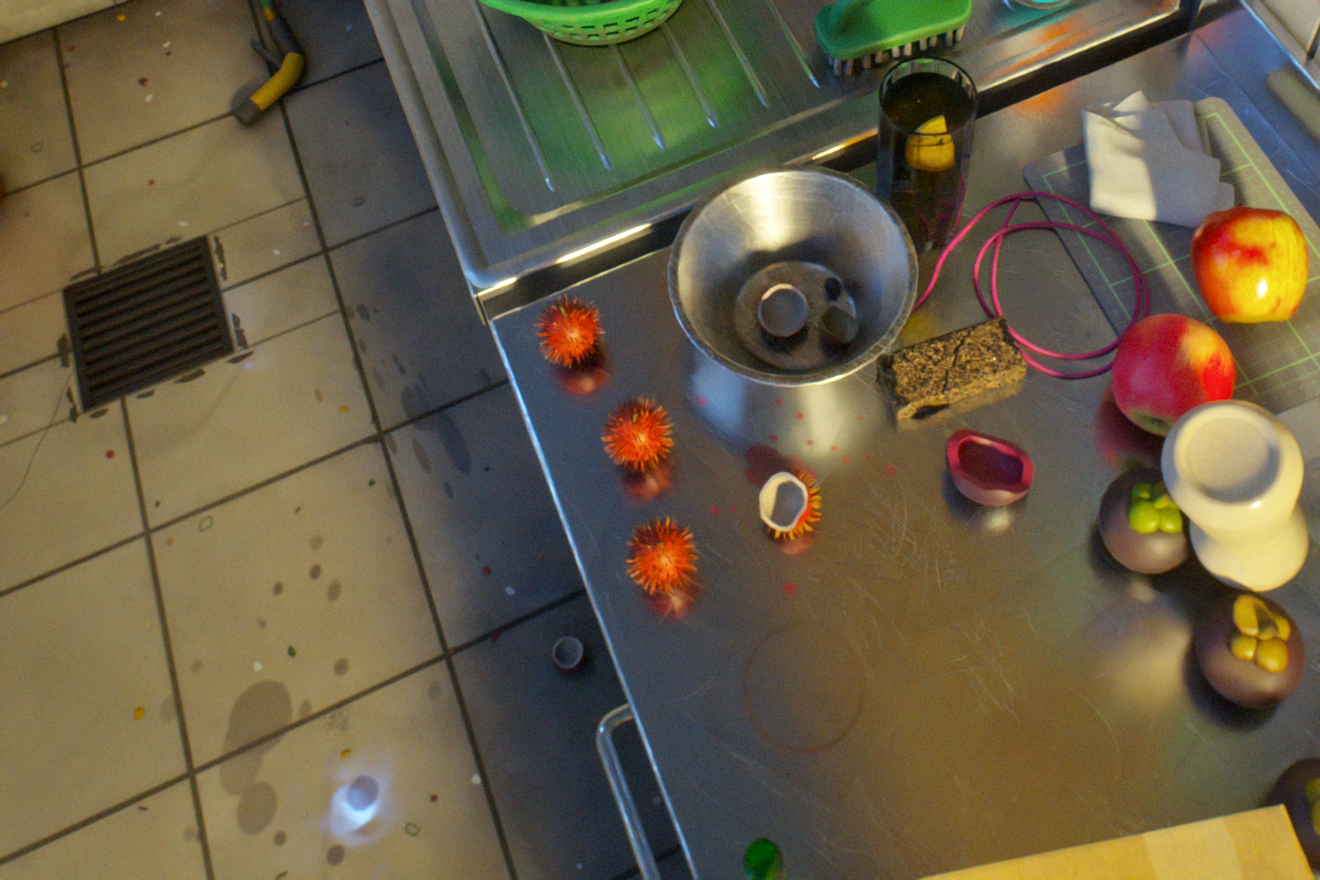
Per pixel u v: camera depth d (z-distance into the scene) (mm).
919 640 912
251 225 2129
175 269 2086
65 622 1781
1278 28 1103
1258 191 1103
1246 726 874
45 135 2244
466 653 1742
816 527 958
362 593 1790
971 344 1014
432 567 1807
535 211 1124
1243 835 816
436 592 1788
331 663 1740
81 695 1727
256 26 2368
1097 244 1079
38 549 1840
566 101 1189
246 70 2310
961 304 1056
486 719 1695
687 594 934
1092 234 1082
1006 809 851
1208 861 820
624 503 973
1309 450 979
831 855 839
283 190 2165
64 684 1736
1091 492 966
